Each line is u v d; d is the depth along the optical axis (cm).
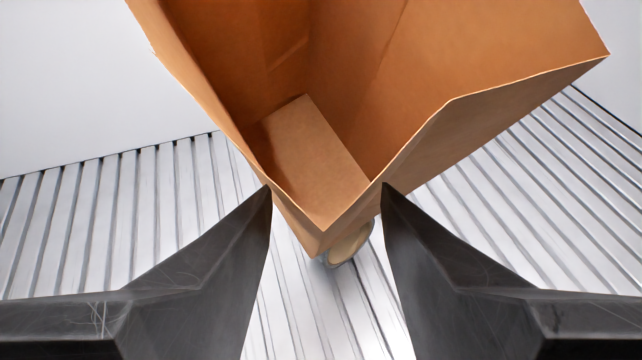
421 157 14.8
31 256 56.0
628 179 60.4
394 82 21.8
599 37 9.9
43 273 53.9
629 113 67.4
